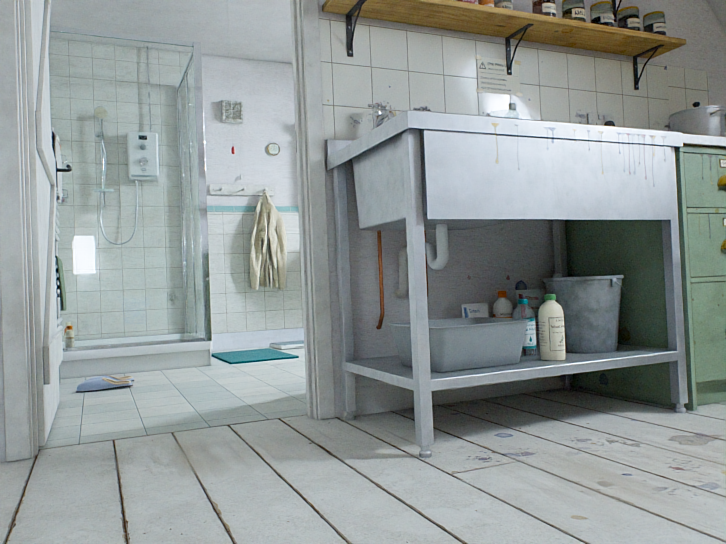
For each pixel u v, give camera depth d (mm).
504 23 2334
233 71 4778
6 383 1738
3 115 1759
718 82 2986
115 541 1148
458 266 2363
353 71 2208
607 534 1086
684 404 2026
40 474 1604
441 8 2182
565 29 2416
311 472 1521
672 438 1690
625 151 1896
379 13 2201
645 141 1923
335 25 2187
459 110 2381
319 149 2137
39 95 2010
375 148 1862
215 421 2150
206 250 3752
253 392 2716
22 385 1753
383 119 2126
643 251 2158
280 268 4775
